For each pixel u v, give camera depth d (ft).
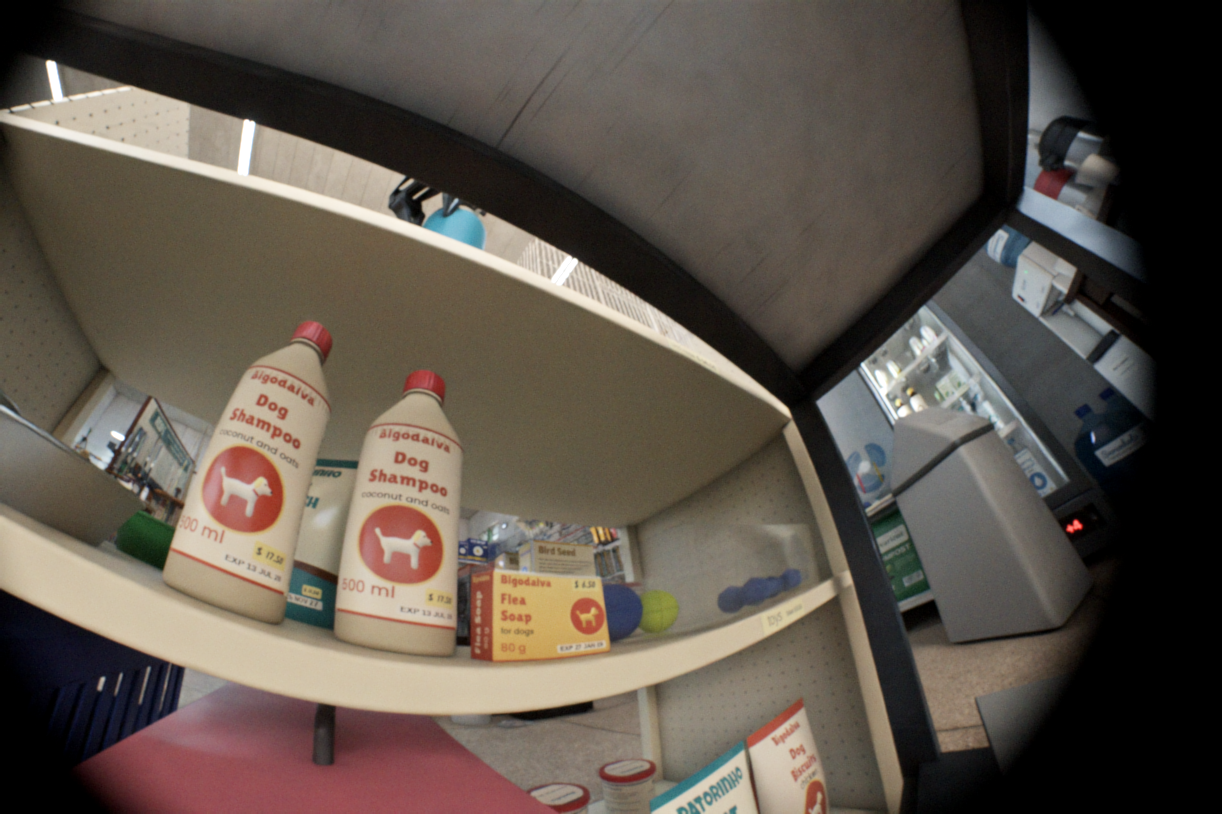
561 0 0.428
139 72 0.254
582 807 0.695
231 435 0.465
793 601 0.685
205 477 0.399
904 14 0.270
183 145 1.089
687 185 0.764
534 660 0.470
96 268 0.622
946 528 1.746
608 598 0.960
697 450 1.705
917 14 0.255
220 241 0.723
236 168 6.680
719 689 1.267
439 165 0.612
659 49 0.504
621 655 0.429
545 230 0.741
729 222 0.834
